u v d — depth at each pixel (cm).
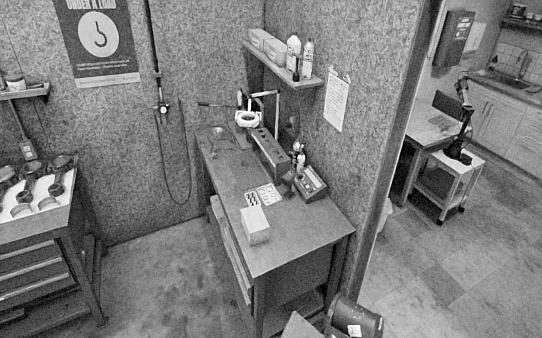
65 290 213.1
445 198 312.7
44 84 192.4
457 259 282.8
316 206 190.0
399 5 122.0
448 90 429.5
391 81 132.6
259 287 157.7
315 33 181.8
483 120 418.4
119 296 236.4
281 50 195.3
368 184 159.2
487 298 251.9
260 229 159.4
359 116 156.7
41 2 176.8
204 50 235.5
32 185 188.1
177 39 222.3
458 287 258.9
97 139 226.2
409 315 236.5
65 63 195.6
